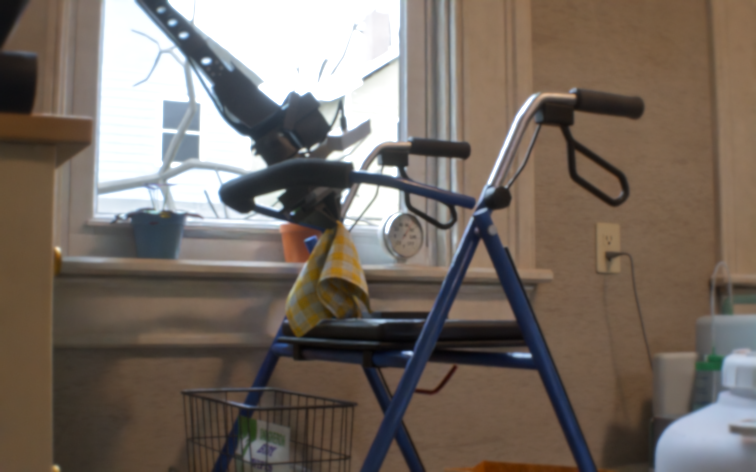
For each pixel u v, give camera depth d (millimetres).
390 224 1981
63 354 1707
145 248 1742
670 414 2101
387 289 1981
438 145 1867
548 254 2201
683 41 2438
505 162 1371
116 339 1729
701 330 2155
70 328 1699
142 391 1769
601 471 1739
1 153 831
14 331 828
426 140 1859
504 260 1321
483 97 2125
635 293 2210
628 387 2290
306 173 1319
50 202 848
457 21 2108
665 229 2370
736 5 2519
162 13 1516
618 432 2270
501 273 1325
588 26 2295
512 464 1839
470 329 1415
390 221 1984
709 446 967
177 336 1782
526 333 1339
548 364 1346
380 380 1827
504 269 1322
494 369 2119
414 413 2024
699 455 971
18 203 835
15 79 525
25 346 832
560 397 1353
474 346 1413
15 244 832
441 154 1877
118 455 1741
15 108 534
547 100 1412
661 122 2385
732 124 2472
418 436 2025
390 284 1980
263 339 1857
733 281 2388
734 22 2511
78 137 853
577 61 2272
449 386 2065
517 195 2141
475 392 2094
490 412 2109
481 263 2099
